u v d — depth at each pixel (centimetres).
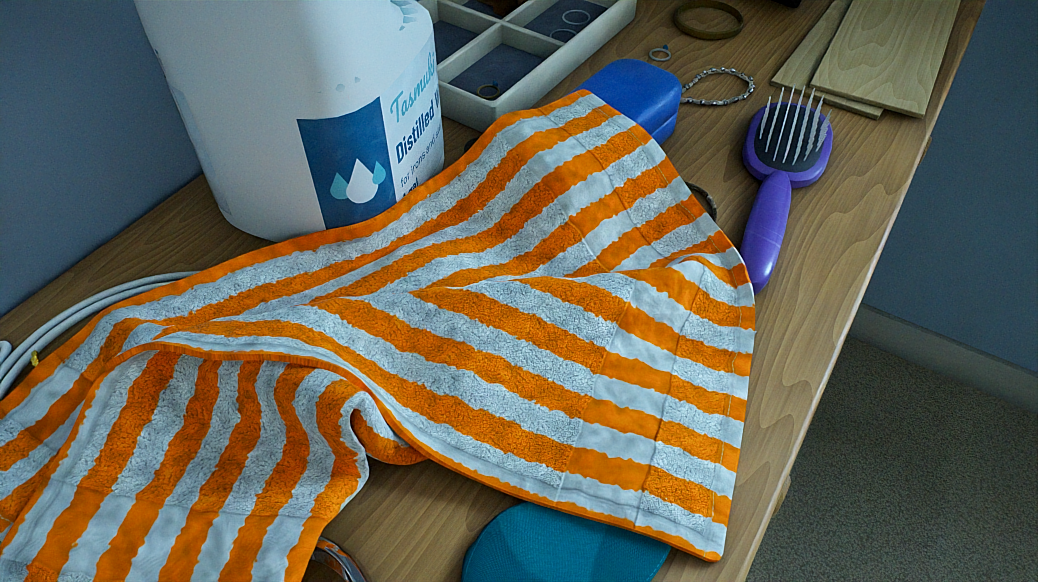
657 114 55.6
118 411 40.7
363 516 39.1
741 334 46.0
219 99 43.3
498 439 40.3
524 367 42.4
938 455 134.6
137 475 39.6
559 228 50.5
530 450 40.1
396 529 38.6
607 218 51.3
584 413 41.4
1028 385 137.2
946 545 123.6
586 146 51.2
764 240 50.7
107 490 38.8
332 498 37.4
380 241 50.4
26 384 43.3
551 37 69.7
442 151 56.2
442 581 36.8
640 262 50.7
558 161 50.2
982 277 129.5
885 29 69.9
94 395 40.8
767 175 55.8
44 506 38.0
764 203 53.2
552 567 36.2
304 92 41.1
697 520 38.0
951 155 118.6
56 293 49.5
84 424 40.4
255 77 41.0
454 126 61.6
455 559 37.5
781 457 41.3
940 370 145.9
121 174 53.6
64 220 51.2
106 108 50.5
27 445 41.3
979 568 121.0
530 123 52.3
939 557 122.2
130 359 41.1
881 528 125.5
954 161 119.0
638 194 52.2
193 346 40.2
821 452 135.1
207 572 35.5
